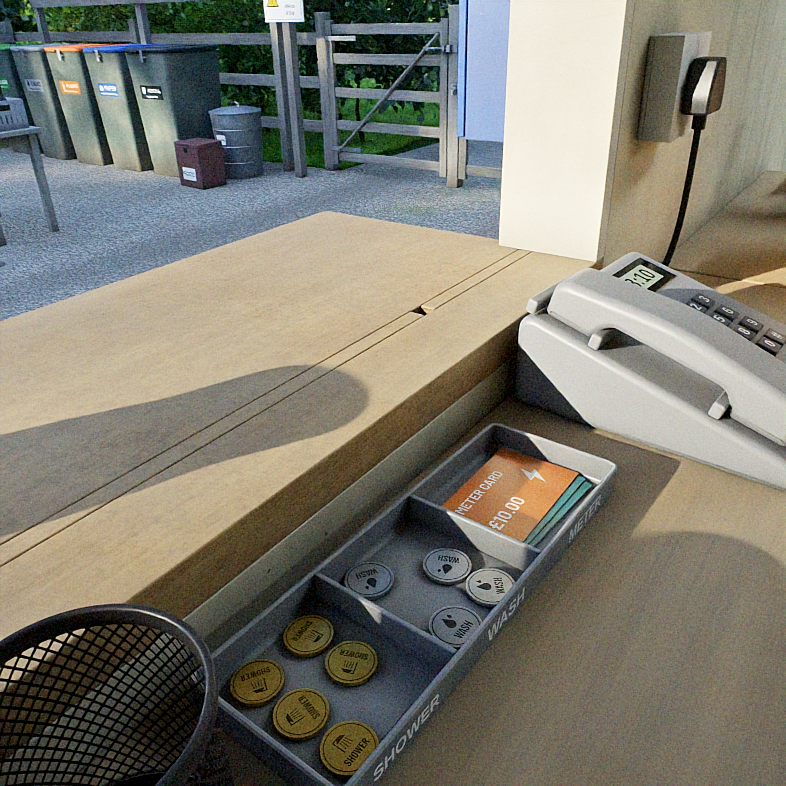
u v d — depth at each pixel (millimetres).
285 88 5655
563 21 578
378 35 6130
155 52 5321
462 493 432
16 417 420
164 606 304
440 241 714
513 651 334
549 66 599
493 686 317
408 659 327
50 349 505
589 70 582
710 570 378
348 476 397
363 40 5720
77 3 6609
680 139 765
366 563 380
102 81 5849
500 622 336
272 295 590
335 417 411
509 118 638
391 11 5462
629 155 644
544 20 587
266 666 322
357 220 793
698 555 388
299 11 5066
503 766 283
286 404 426
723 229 936
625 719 300
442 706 308
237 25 6466
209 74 5678
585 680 318
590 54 576
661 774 279
